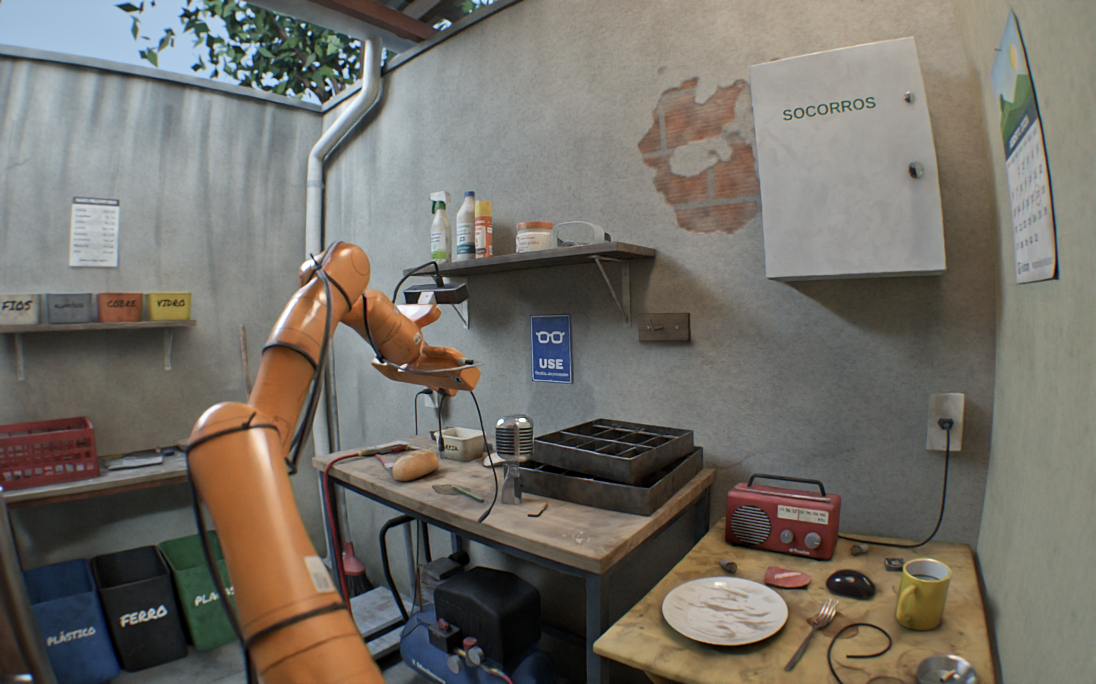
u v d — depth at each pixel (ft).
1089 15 0.841
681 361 4.151
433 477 3.977
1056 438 1.457
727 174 3.855
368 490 3.853
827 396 3.437
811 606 2.433
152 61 8.686
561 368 4.882
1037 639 1.244
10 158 3.998
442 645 3.932
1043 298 1.686
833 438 3.406
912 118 2.595
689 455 3.887
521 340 5.189
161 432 5.701
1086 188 1.124
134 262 5.462
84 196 4.857
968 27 2.360
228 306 6.583
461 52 5.678
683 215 4.101
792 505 3.063
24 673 0.854
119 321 4.887
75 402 4.770
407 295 2.815
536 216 5.032
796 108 3.044
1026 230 1.856
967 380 2.822
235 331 6.666
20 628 0.766
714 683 1.938
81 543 4.605
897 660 1.812
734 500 3.330
